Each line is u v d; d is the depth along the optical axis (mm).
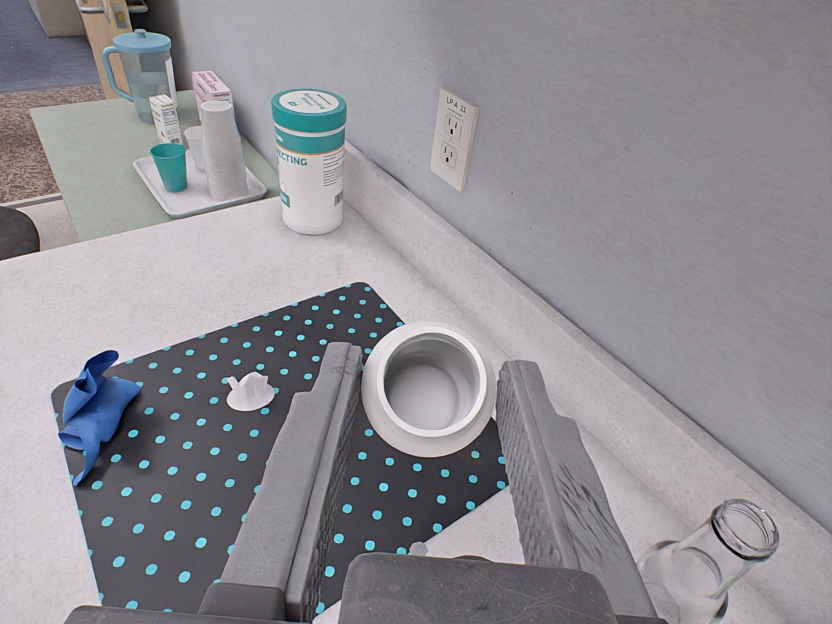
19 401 552
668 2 407
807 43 345
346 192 915
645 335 526
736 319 444
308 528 104
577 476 124
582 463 129
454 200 713
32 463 502
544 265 612
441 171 706
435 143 697
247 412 570
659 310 504
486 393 166
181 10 1456
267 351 639
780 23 353
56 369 588
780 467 454
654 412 514
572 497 118
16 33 4031
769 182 390
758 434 461
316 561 100
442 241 721
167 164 1033
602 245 534
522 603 58
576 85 499
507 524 508
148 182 1071
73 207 1014
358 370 163
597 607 58
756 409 455
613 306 548
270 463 118
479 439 576
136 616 73
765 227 402
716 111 404
